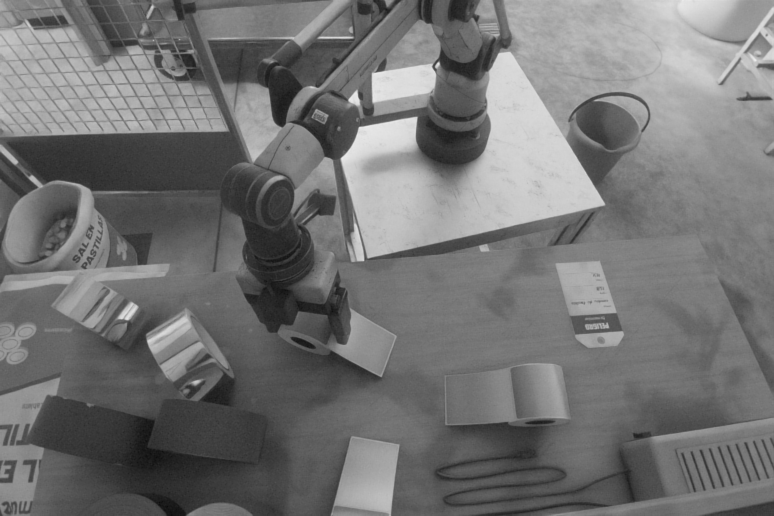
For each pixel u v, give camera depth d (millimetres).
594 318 590
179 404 421
